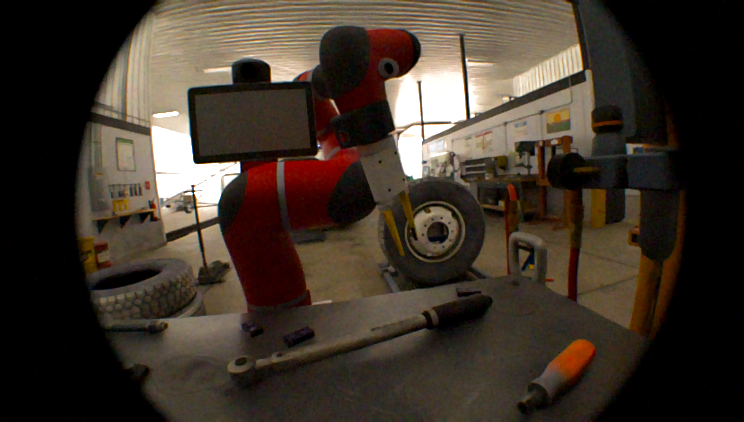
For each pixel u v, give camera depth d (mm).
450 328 382
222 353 348
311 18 6636
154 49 6621
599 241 3488
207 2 5225
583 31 3932
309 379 296
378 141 424
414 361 317
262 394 271
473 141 8025
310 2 5942
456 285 530
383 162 445
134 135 4788
